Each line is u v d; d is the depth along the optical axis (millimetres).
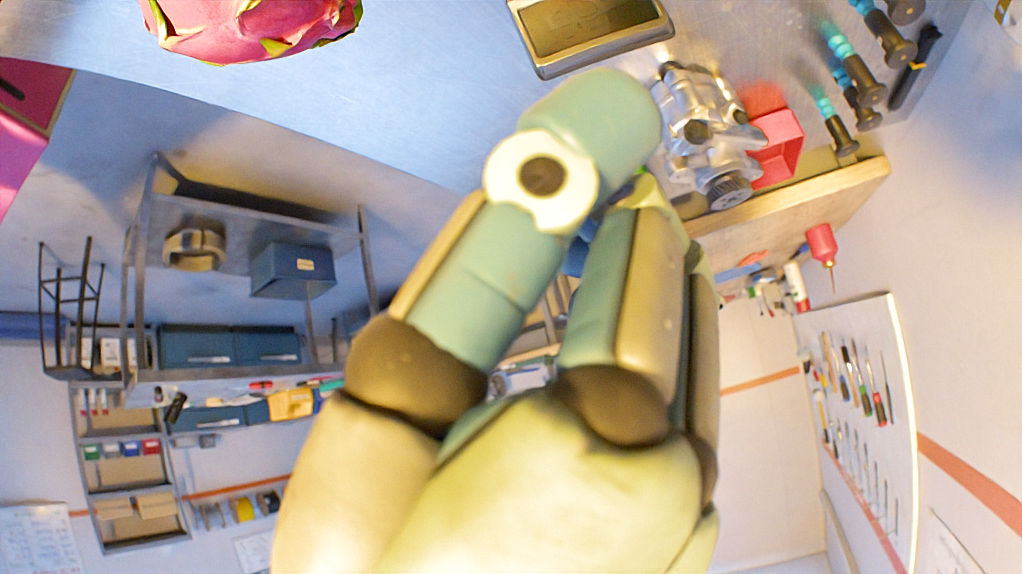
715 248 843
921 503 601
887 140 504
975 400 372
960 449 423
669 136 311
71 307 1586
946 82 256
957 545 374
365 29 193
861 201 703
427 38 217
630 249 55
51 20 52
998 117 182
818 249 864
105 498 1608
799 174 675
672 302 53
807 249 1040
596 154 50
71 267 1258
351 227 2225
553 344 2763
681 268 62
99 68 108
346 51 205
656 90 313
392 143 319
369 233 2374
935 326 512
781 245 1004
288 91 218
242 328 3268
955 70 225
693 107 282
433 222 2488
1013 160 182
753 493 2556
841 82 296
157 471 2373
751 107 368
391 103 270
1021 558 152
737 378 2686
